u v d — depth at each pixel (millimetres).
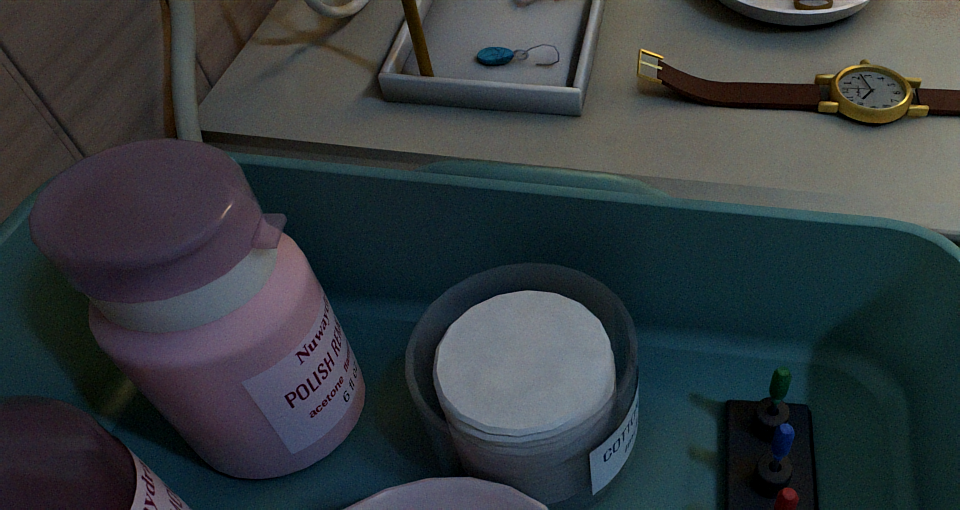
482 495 248
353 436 300
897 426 308
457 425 250
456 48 395
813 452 297
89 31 319
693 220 286
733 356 328
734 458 292
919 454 291
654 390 317
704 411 311
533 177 293
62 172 282
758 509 280
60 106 309
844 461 300
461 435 257
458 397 250
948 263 275
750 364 326
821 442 304
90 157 325
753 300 313
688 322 326
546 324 268
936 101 382
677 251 298
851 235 284
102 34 325
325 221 306
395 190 291
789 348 328
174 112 343
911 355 305
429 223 301
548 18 414
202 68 386
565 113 372
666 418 309
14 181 293
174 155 291
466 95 368
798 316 317
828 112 377
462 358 259
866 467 298
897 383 316
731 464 291
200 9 380
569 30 408
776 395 278
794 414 305
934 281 283
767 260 297
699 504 287
